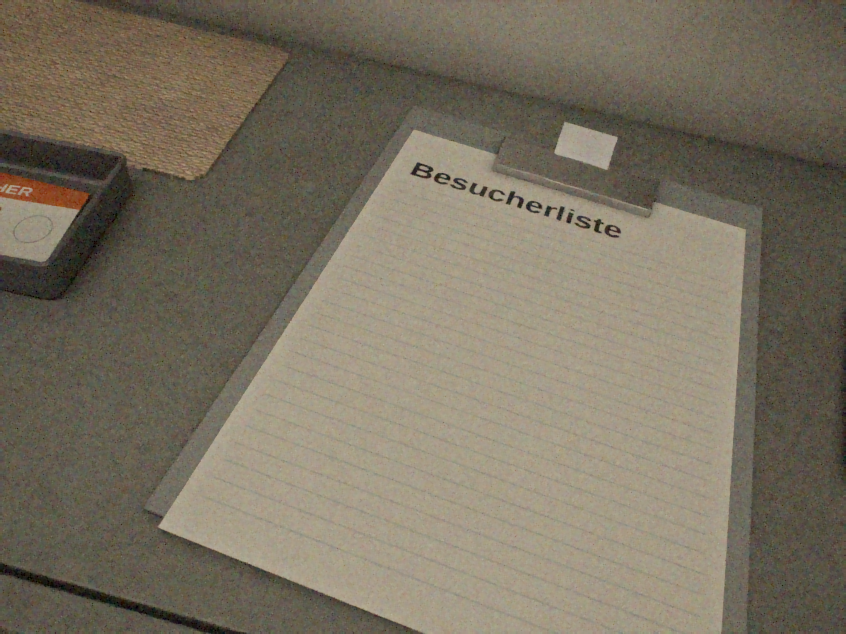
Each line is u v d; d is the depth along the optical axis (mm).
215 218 412
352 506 303
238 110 479
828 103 495
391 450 323
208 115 471
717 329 395
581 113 529
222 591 278
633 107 527
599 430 343
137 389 333
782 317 413
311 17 534
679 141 519
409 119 493
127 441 315
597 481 325
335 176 449
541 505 314
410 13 516
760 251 444
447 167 462
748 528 318
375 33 532
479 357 363
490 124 506
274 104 492
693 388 366
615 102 527
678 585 297
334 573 284
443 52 530
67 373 334
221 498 299
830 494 338
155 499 296
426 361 358
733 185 491
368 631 275
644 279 415
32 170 416
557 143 469
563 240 429
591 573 296
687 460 337
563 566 297
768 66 487
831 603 303
